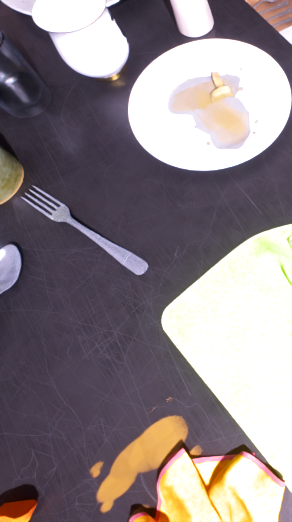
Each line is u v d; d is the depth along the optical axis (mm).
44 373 335
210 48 462
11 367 337
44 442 314
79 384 331
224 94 436
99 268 373
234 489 289
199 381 332
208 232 388
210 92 451
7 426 319
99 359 340
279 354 339
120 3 524
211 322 351
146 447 312
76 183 411
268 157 423
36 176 415
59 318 354
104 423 319
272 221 392
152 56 484
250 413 321
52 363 338
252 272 370
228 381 331
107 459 309
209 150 413
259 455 310
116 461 308
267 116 427
